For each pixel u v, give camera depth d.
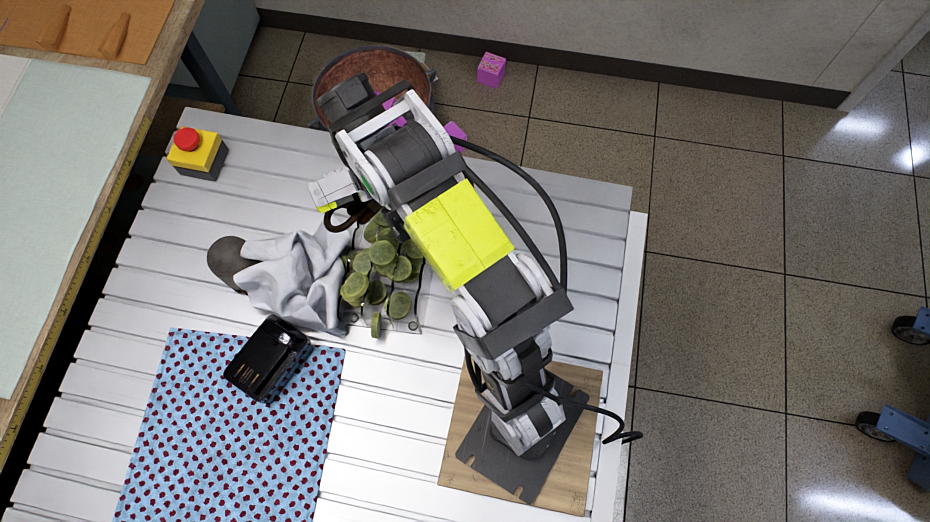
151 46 1.195
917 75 2.148
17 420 0.951
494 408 0.704
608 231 1.004
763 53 1.927
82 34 1.207
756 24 1.826
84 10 1.220
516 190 1.038
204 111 1.092
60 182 1.087
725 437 1.698
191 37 1.321
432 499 0.855
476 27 2.050
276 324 0.871
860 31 1.779
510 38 2.070
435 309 0.956
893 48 1.805
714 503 1.635
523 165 2.017
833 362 1.774
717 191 1.980
